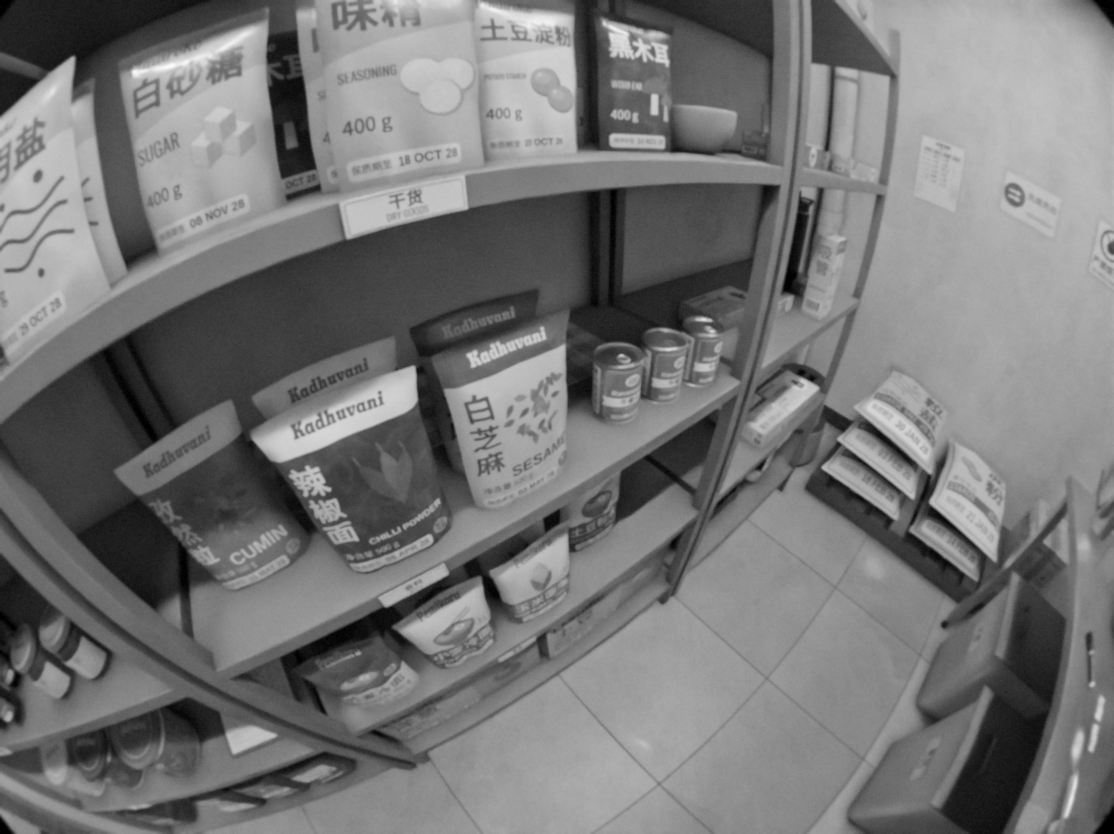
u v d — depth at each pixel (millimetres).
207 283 189
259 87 193
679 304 1010
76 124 97
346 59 185
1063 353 777
